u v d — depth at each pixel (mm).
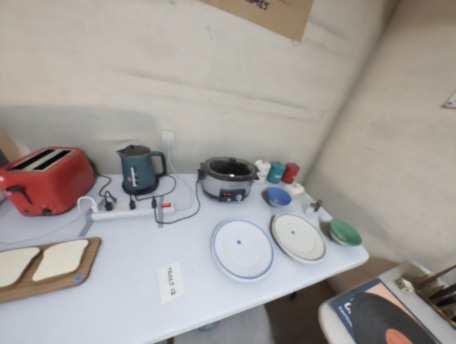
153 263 483
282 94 913
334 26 778
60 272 388
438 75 687
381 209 904
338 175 1163
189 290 440
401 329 445
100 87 639
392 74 847
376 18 816
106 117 708
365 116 983
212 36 657
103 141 763
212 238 571
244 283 486
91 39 551
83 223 547
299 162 1320
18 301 345
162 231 588
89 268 422
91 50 568
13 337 300
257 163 985
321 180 1308
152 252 512
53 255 417
